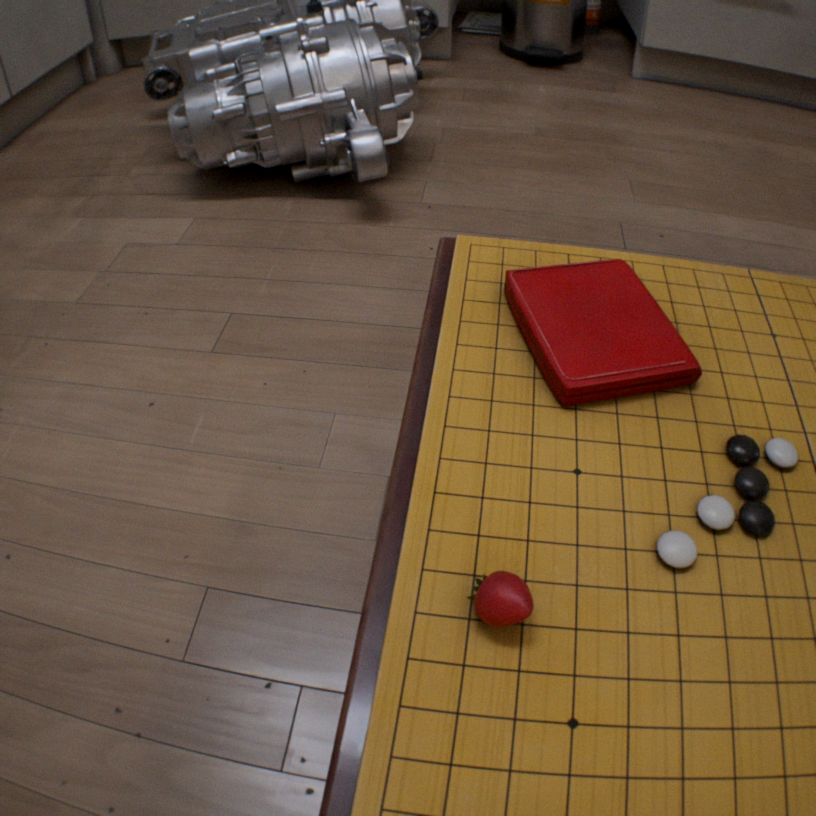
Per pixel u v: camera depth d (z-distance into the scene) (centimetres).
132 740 47.7
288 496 65.0
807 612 27.5
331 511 63.8
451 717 25.3
